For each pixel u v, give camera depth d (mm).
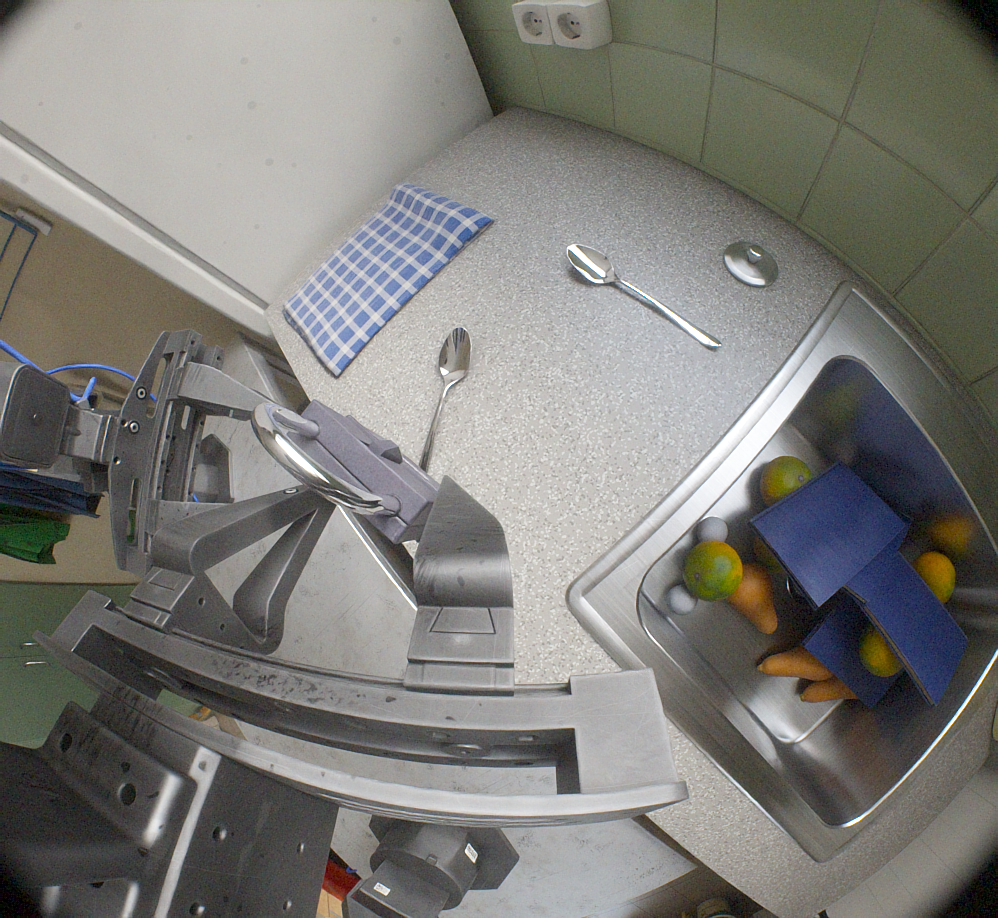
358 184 490
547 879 249
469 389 377
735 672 381
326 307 468
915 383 225
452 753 56
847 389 296
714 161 326
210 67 202
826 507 318
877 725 217
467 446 363
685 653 340
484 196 440
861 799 150
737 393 296
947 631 175
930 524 247
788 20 101
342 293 466
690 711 244
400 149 480
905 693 212
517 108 484
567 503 323
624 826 253
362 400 416
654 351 328
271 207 425
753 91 200
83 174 185
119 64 117
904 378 231
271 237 464
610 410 329
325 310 467
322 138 387
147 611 59
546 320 369
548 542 320
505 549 71
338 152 422
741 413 291
